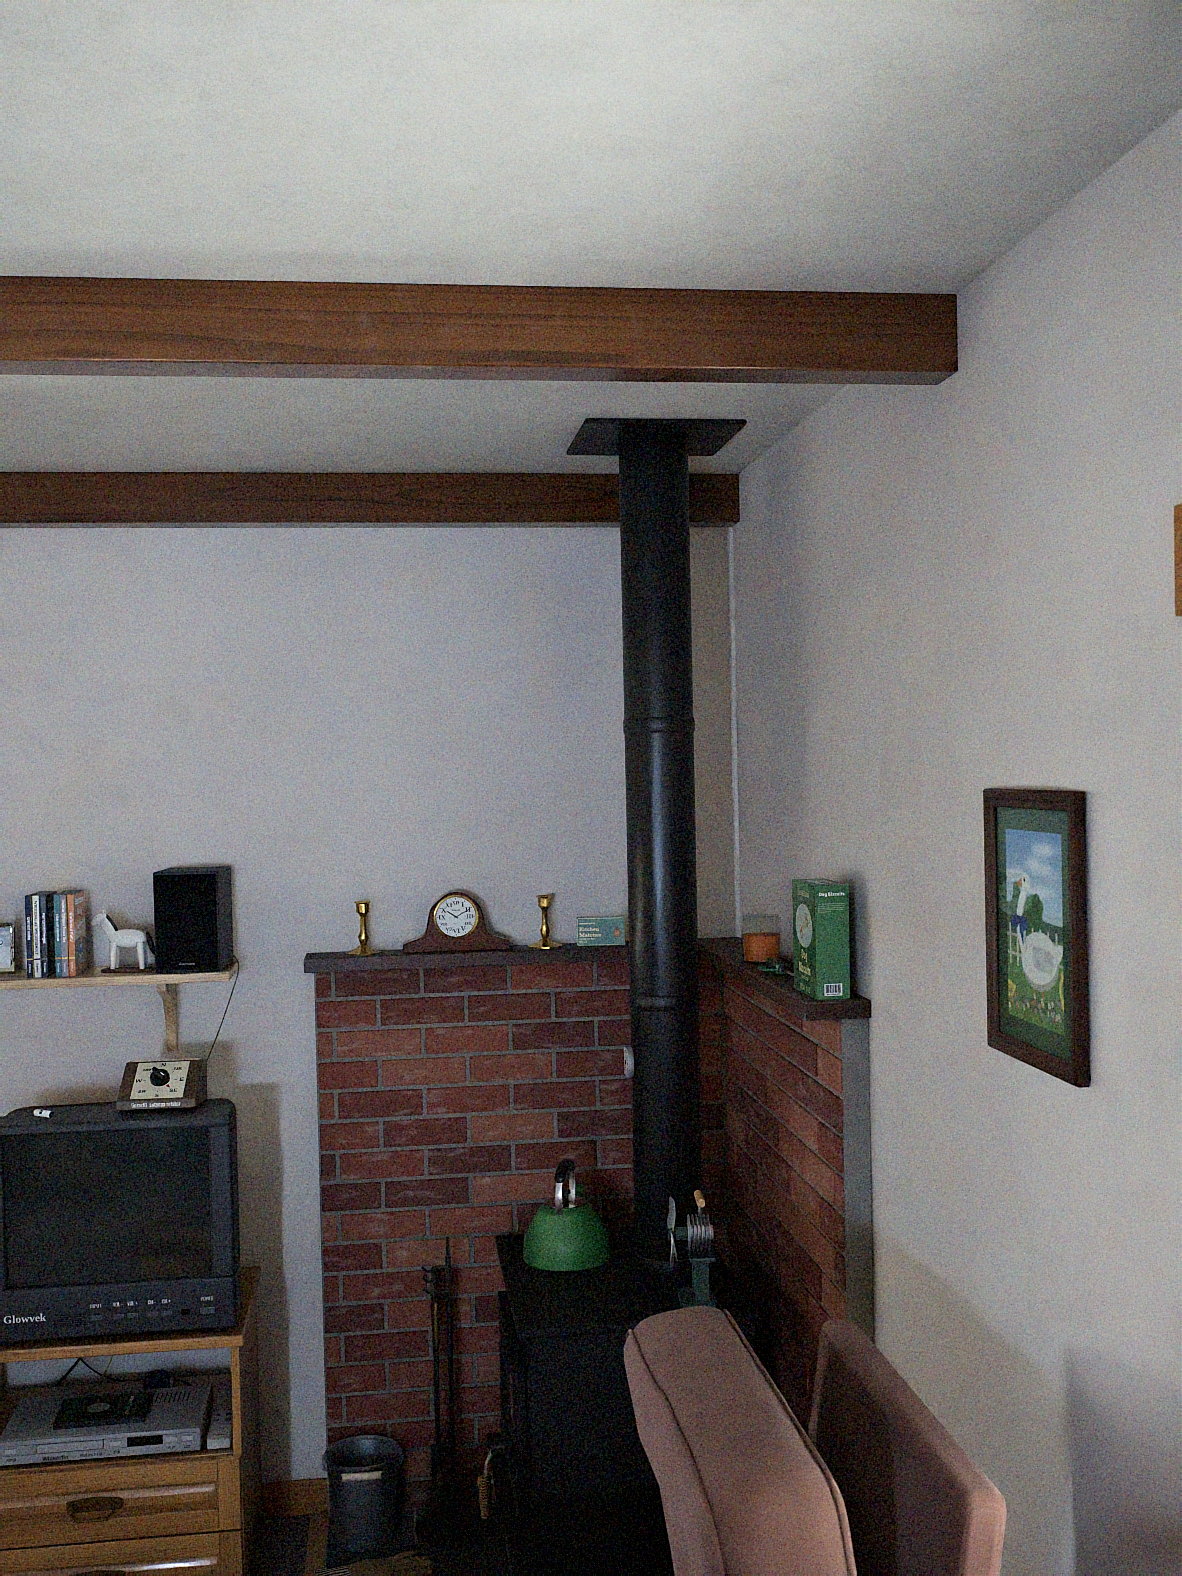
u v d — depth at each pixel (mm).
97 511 3710
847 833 3073
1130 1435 1944
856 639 2983
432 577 3908
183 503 3736
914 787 2677
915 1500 1802
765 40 1557
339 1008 3841
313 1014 3892
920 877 2659
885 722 2823
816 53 1588
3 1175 3305
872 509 2867
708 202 2006
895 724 2769
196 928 3650
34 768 3790
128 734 3818
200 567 3832
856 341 2404
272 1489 3891
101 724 3808
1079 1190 2072
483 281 2313
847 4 1486
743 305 2380
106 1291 3330
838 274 2317
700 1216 3246
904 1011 2759
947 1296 2579
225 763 3850
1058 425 2077
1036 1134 2206
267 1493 3889
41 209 1980
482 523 3850
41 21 1485
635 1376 2074
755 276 2318
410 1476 3890
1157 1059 1852
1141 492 1856
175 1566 3353
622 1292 3321
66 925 3628
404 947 3822
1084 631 2016
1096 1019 2009
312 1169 3900
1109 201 1918
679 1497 1792
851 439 2983
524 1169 3910
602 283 2336
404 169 1873
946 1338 2588
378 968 3782
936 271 2312
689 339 2370
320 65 1591
